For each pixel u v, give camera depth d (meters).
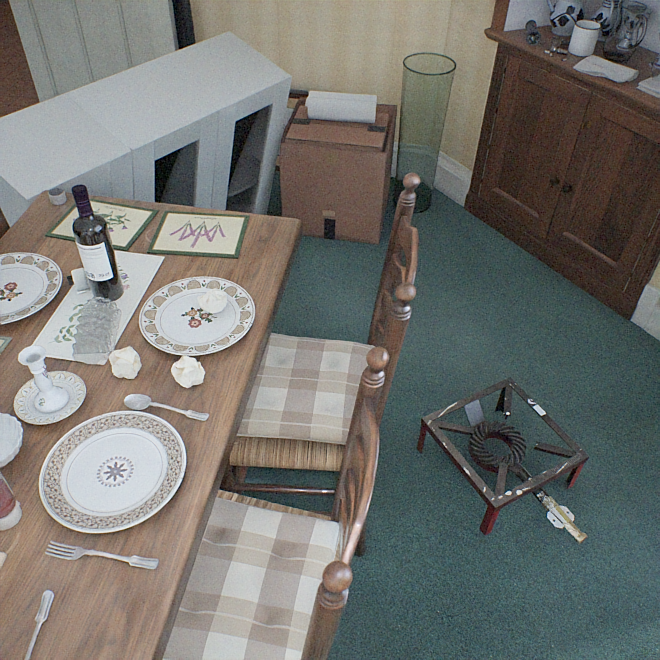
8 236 1.755
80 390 1.360
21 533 1.149
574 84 2.449
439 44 2.934
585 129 2.486
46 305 1.566
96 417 1.302
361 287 2.786
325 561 1.375
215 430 1.314
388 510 2.038
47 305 1.566
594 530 2.002
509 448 2.212
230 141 2.505
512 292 2.781
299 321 2.631
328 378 1.718
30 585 1.084
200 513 1.192
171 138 2.227
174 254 1.709
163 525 1.165
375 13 2.889
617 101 2.333
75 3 2.967
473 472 1.946
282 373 1.735
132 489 1.205
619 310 2.684
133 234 1.763
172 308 1.553
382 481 2.111
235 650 1.240
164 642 1.063
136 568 1.108
